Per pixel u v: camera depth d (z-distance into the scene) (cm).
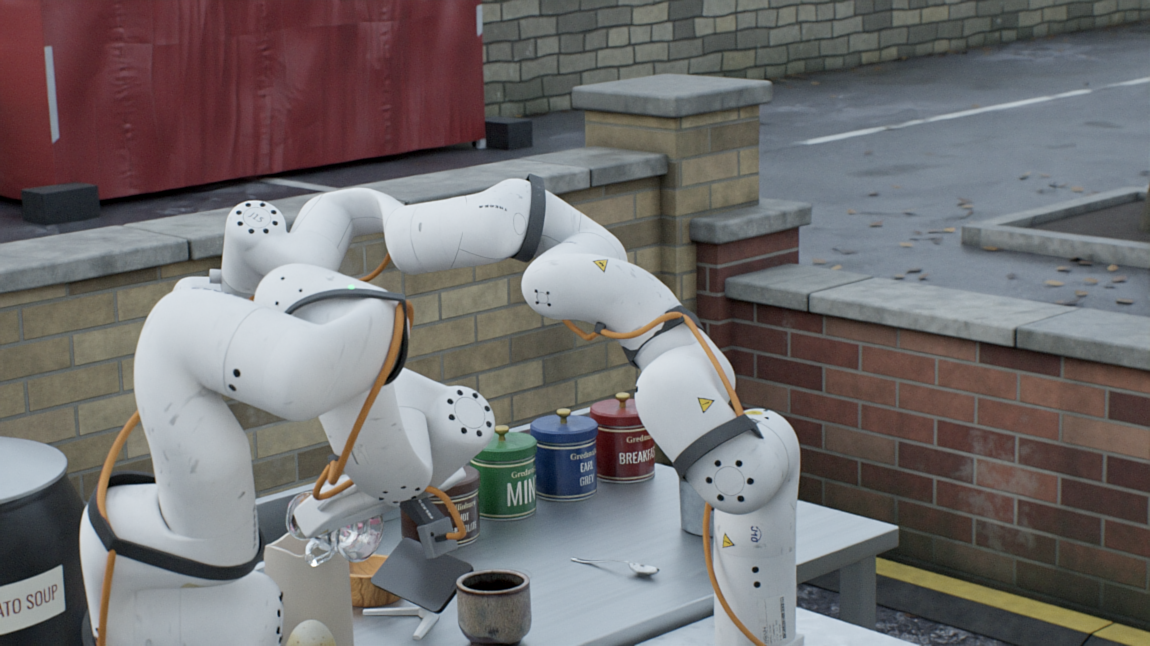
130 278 456.0
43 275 438.8
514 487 307.9
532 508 310.8
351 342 186.0
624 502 315.9
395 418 207.9
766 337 560.7
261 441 485.8
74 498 234.2
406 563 272.5
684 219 561.3
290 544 255.1
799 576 288.4
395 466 210.5
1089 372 491.4
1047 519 506.7
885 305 527.7
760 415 249.7
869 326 535.1
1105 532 495.8
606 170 543.4
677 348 247.5
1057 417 499.7
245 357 182.8
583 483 316.9
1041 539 508.9
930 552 533.5
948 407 521.8
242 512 191.3
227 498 188.9
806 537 298.1
